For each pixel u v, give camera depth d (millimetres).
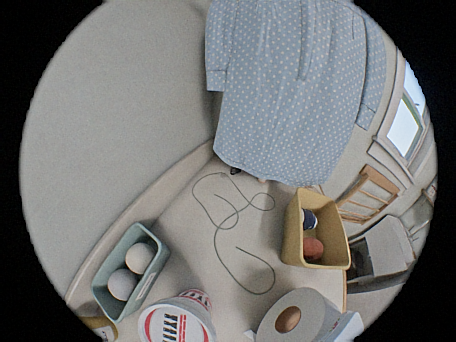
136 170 160
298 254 115
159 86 140
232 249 193
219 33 98
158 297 79
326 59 66
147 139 168
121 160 122
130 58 57
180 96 206
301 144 195
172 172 254
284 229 224
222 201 303
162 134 203
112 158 104
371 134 149
